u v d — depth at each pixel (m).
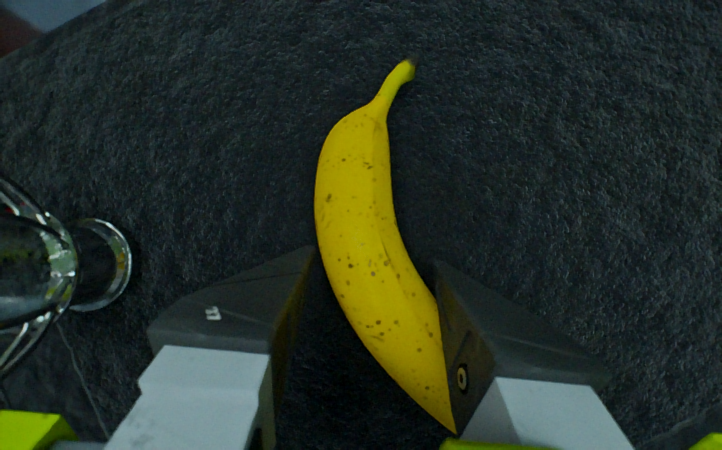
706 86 0.133
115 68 0.143
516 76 0.136
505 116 0.135
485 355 0.068
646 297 0.129
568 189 0.132
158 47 0.143
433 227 0.134
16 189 0.089
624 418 0.127
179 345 0.060
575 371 0.063
